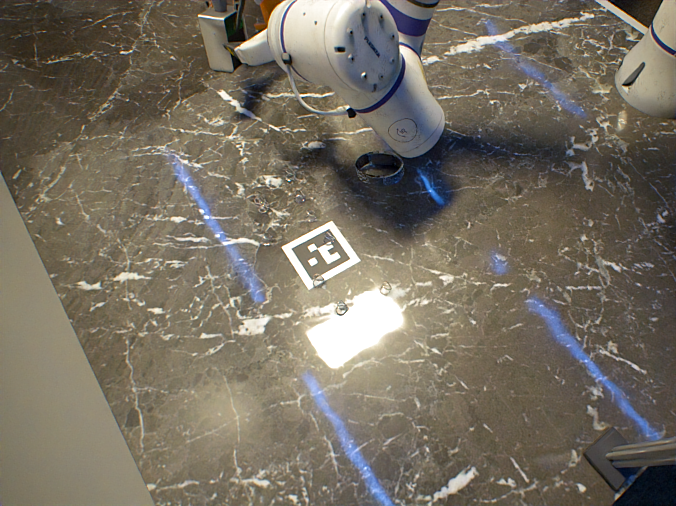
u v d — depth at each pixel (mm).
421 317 640
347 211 717
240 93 825
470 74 875
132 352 600
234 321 626
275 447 554
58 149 748
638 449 478
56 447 430
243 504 525
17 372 448
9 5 909
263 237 667
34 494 370
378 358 611
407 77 541
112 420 552
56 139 758
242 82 838
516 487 546
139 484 518
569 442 572
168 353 601
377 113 552
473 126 813
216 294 643
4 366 436
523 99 850
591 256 699
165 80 832
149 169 738
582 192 755
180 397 576
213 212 705
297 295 647
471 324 639
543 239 709
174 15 917
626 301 666
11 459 372
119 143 760
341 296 650
